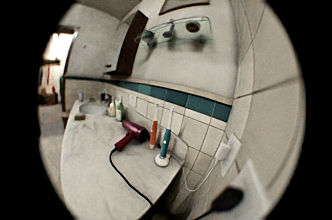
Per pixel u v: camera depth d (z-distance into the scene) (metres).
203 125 0.342
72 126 0.244
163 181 0.238
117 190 0.144
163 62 0.451
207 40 0.304
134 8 0.756
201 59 0.334
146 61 0.531
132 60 0.600
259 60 0.072
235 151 0.115
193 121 0.367
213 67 0.309
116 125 0.502
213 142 0.318
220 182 0.123
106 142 0.315
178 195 0.429
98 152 0.236
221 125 0.299
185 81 0.387
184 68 0.385
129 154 0.315
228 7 0.176
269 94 0.051
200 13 0.288
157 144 0.457
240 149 0.105
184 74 0.387
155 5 0.478
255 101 0.093
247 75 0.138
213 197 0.107
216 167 0.205
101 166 0.189
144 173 0.250
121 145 0.307
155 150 0.401
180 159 0.377
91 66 1.016
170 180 0.248
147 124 0.498
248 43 0.108
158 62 0.471
